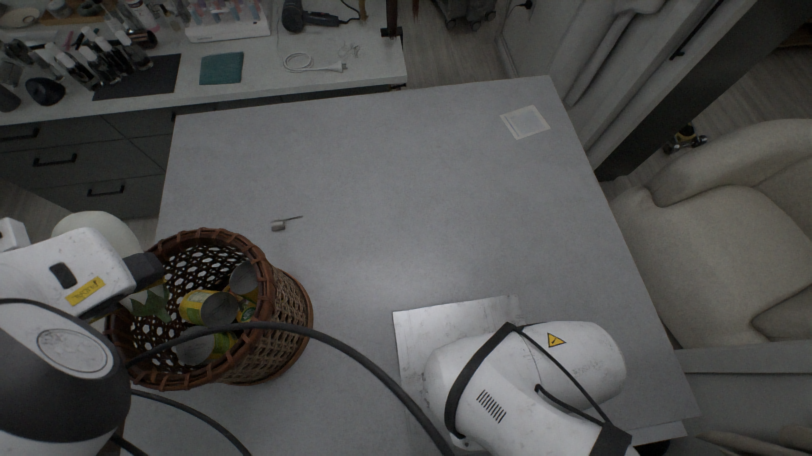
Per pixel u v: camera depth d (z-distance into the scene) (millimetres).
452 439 658
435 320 761
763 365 894
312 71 1117
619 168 1800
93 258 255
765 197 1468
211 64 1117
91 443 173
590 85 1478
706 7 962
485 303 776
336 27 1208
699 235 1391
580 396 360
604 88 1393
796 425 811
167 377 477
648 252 1467
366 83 1117
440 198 910
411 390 702
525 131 1003
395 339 760
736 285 1304
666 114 1405
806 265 1339
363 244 855
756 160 1327
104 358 199
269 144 986
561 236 863
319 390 717
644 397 710
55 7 1204
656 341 756
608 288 807
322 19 1175
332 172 945
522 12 2000
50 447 156
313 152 973
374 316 781
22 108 1055
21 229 289
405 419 694
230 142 989
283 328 177
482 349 378
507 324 410
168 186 927
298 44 1172
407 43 2431
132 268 326
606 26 1233
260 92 1091
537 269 827
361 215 889
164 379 476
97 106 1057
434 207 898
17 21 1228
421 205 901
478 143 986
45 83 1035
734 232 1396
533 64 1951
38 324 183
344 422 692
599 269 827
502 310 770
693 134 1977
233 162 960
